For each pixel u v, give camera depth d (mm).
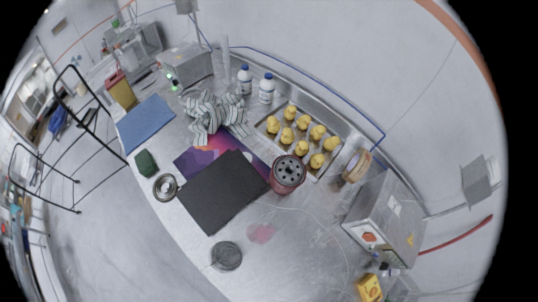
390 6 133
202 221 422
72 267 852
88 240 1068
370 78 378
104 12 1353
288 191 444
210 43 835
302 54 514
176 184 488
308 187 495
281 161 438
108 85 490
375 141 527
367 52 319
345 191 489
